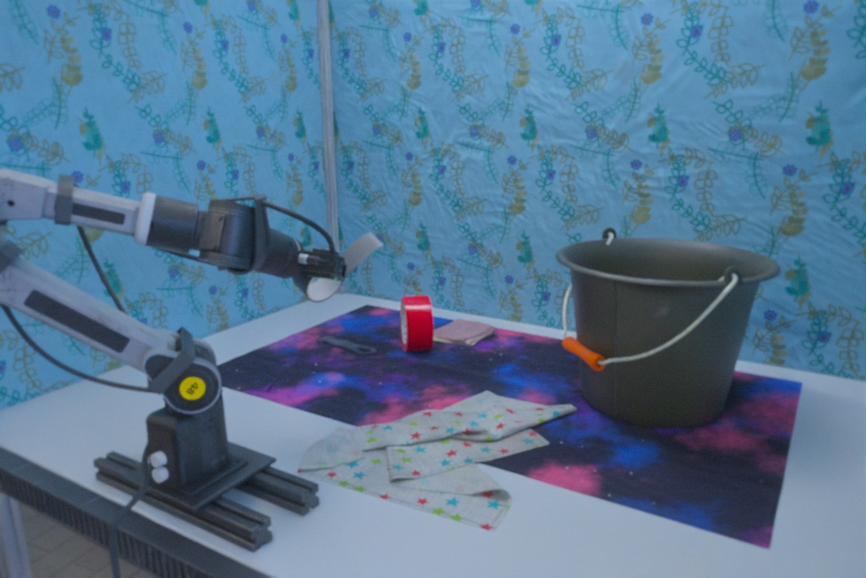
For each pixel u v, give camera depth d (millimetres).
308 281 943
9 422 1025
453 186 1492
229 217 742
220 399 798
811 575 677
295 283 968
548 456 909
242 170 1430
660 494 818
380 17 1494
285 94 1507
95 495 833
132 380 1181
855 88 1064
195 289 1365
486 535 744
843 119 1082
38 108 1057
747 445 934
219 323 1431
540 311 1448
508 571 686
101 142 1153
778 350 1212
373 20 1505
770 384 1139
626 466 882
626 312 938
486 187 1449
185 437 759
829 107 1088
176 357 733
